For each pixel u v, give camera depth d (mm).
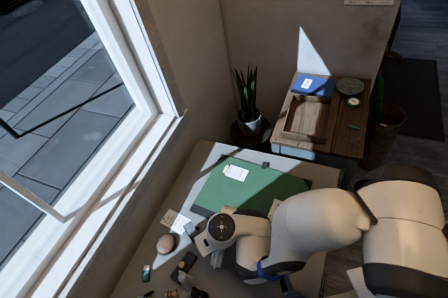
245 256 687
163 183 1292
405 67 2605
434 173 1883
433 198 400
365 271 402
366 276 398
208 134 1662
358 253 1641
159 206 1300
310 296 890
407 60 2663
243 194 1161
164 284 990
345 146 1195
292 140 1265
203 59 1417
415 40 2851
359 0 1191
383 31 1252
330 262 1635
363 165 1964
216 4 1430
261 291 923
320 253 969
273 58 1589
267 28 1463
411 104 2302
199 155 1353
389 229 389
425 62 2602
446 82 2403
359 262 1609
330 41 1383
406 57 2704
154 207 1261
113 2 907
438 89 2363
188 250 1056
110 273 1062
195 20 1271
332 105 1365
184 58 1248
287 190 1139
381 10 1192
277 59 1584
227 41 1625
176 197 1219
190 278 943
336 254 1657
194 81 1375
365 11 1219
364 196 442
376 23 1238
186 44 1240
